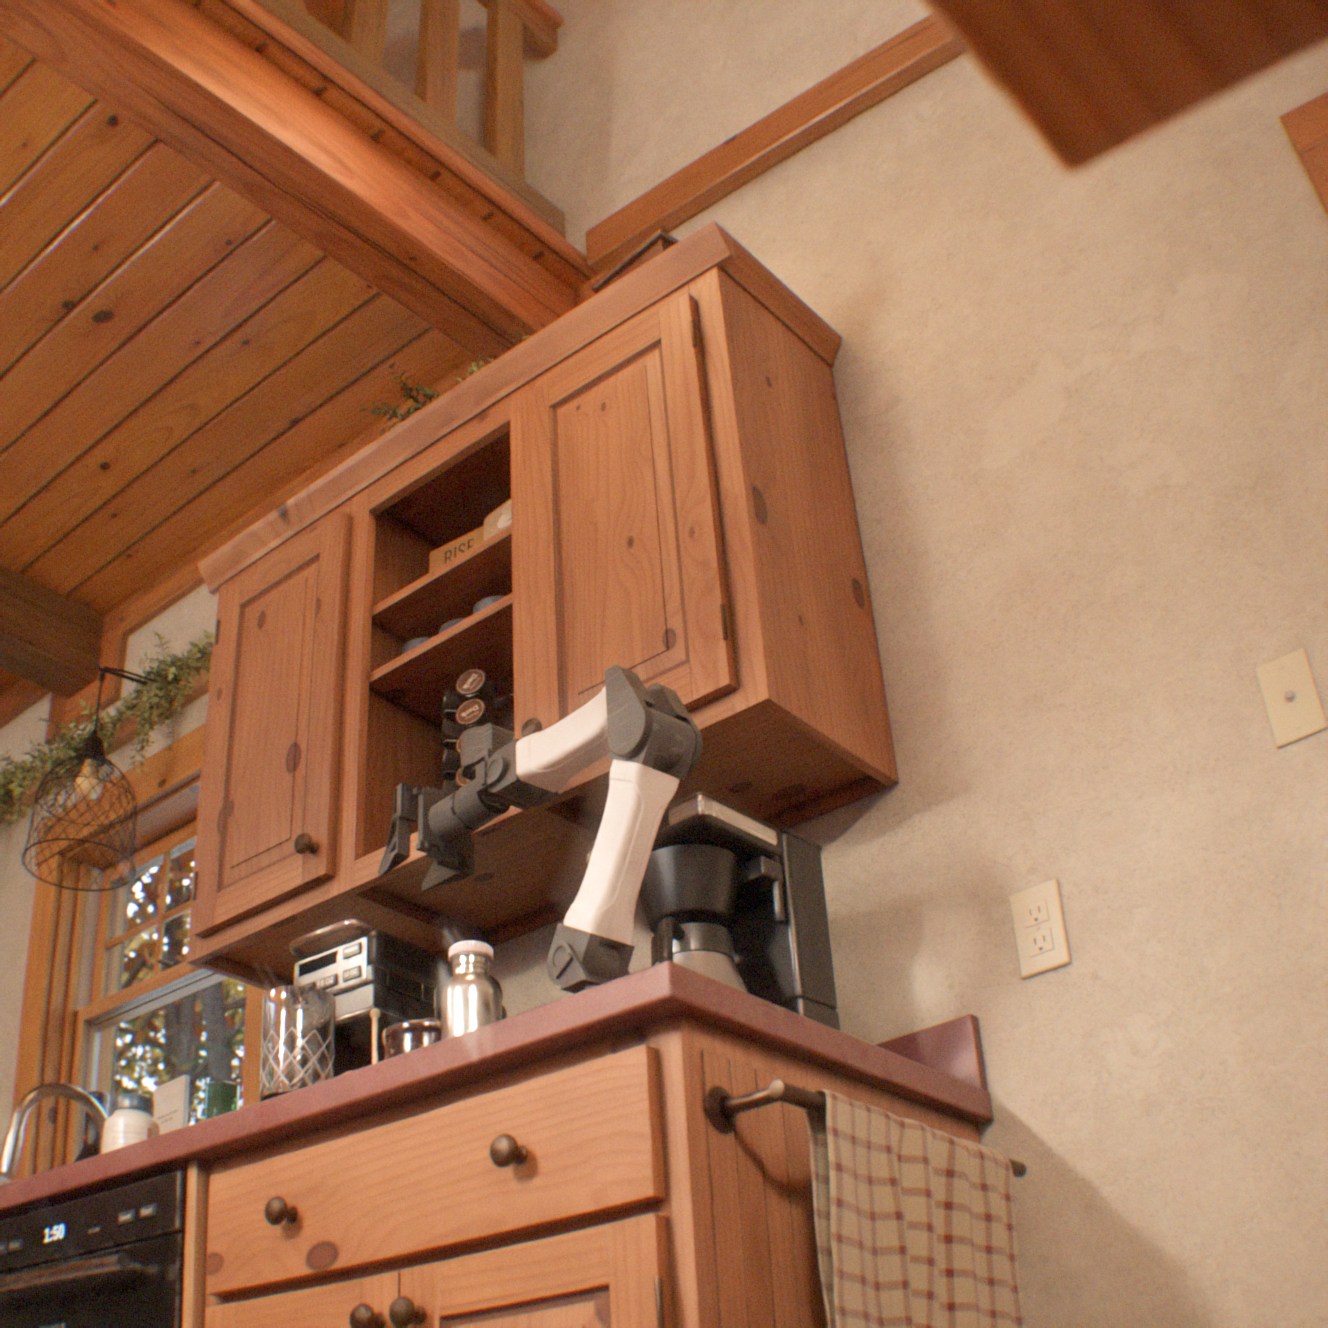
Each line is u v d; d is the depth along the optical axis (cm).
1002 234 246.3
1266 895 179.6
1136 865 192.9
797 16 304.9
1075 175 240.2
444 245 282.7
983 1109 191.5
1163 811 193.0
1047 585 217.2
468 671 254.9
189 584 375.8
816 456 241.8
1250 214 214.6
